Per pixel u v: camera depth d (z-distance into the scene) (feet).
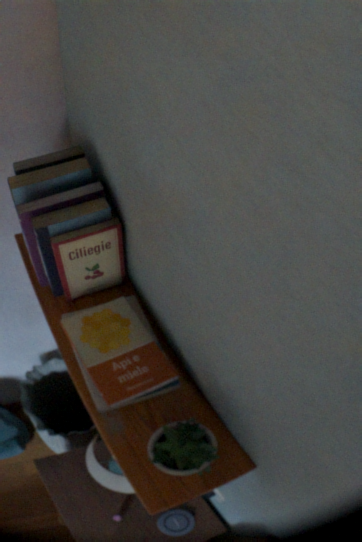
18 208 2.109
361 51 0.686
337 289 0.825
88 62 2.171
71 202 2.190
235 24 1.009
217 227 1.299
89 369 1.804
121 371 1.800
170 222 1.648
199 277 1.507
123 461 1.424
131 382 1.743
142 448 1.494
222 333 1.424
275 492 1.227
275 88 0.924
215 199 1.276
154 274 1.995
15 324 3.648
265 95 0.962
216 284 1.387
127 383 1.738
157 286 2.000
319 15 0.761
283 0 0.842
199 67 1.204
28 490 3.336
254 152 1.044
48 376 4.074
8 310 3.514
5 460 3.721
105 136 2.186
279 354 1.082
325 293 0.865
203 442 1.340
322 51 0.773
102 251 2.210
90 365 1.826
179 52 1.290
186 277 1.625
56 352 4.161
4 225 3.069
